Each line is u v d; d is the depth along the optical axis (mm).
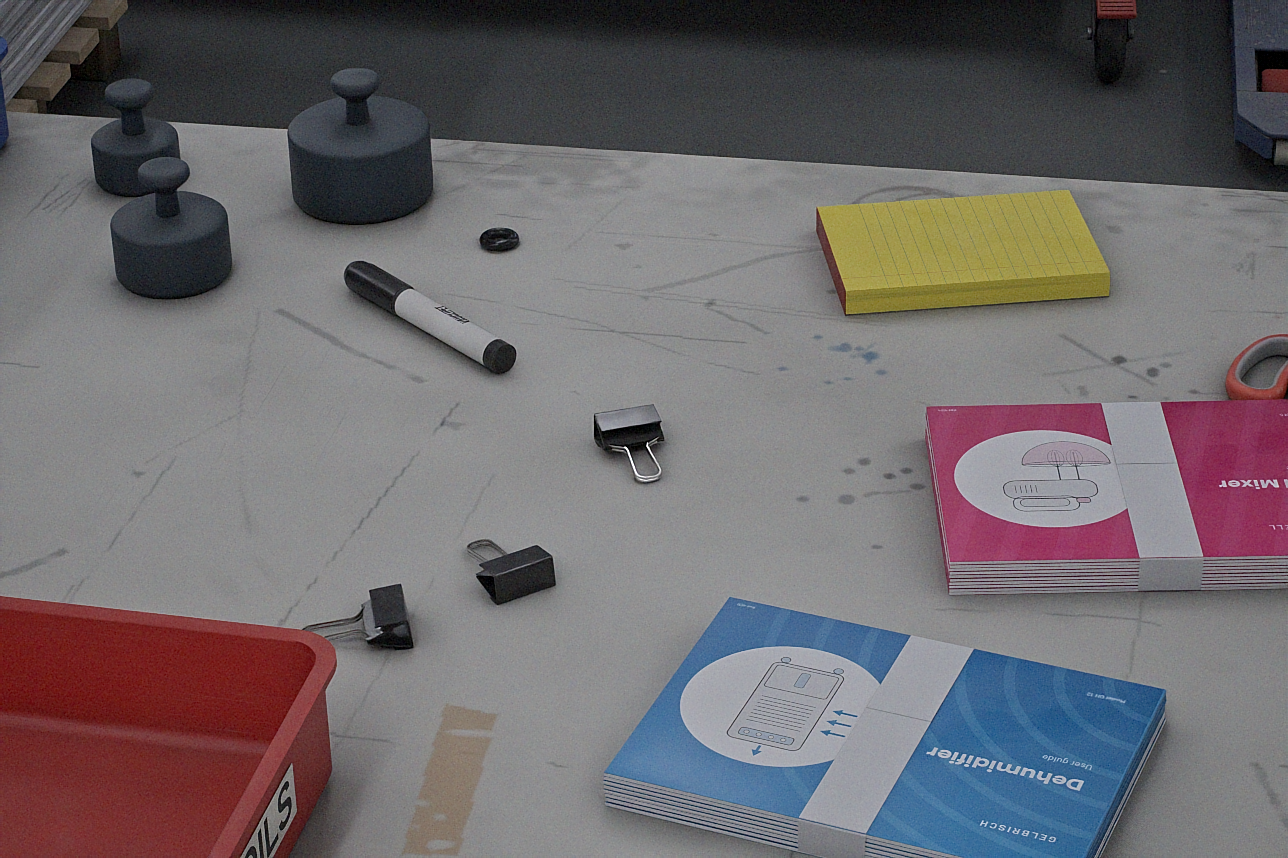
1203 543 1535
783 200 1905
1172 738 1433
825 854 1363
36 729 1451
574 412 1694
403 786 1415
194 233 1800
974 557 1529
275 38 4263
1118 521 1554
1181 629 1507
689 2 4337
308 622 1528
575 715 1458
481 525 1600
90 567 1574
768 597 1538
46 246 1874
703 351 1748
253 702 1421
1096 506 1566
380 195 1880
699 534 1588
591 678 1483
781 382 1717
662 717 1425
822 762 1393
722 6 4323
